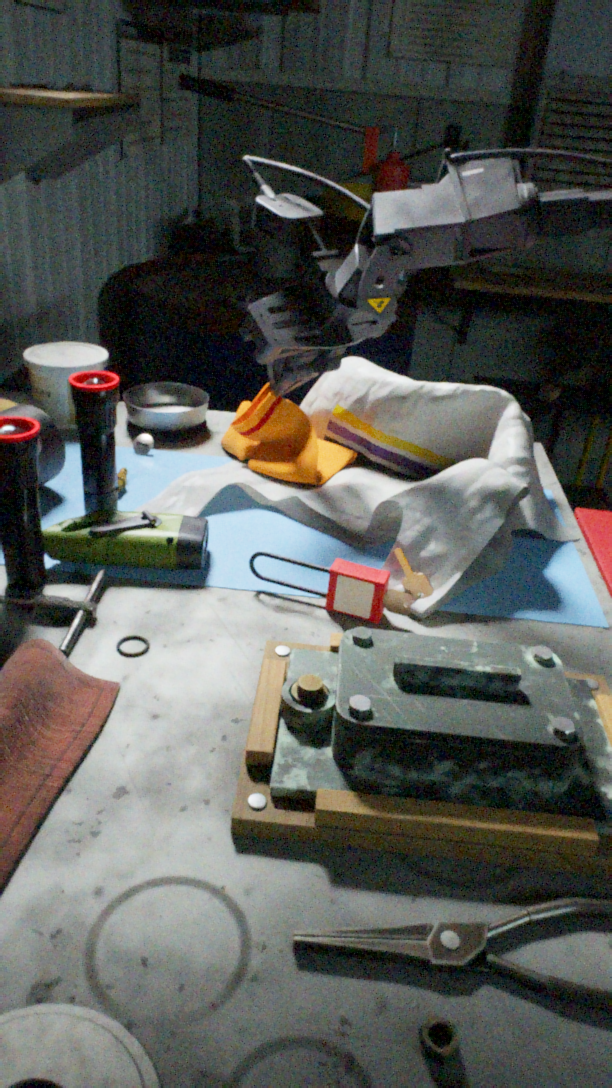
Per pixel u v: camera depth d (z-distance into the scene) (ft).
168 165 6.601
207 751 1.525
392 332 4.919
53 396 2.731
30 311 4.149
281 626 1.890
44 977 1.127
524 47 7.176
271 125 7.612
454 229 1.947
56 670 1.604
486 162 2.018
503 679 1.459
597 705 1.630
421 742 1.378
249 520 2.322
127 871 1.285
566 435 8.851
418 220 1.949
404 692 1.448
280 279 5.686
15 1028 0.958
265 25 7.234
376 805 1.340
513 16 7.045
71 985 1.120
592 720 1.586
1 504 1.827
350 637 1.579
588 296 7.123
